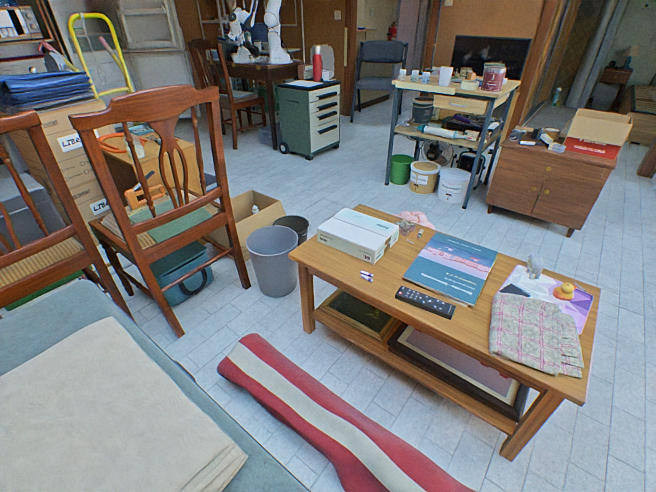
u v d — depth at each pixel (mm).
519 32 2759
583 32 4371
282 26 4188
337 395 1095
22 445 606
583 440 1031
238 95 3145
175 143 1046
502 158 1945
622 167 2850
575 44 4474
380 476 878
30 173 1832
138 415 656
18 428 629
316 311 1327
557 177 1812
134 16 3179
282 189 2519
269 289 1536
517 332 839
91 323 893
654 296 1552
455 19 3002
